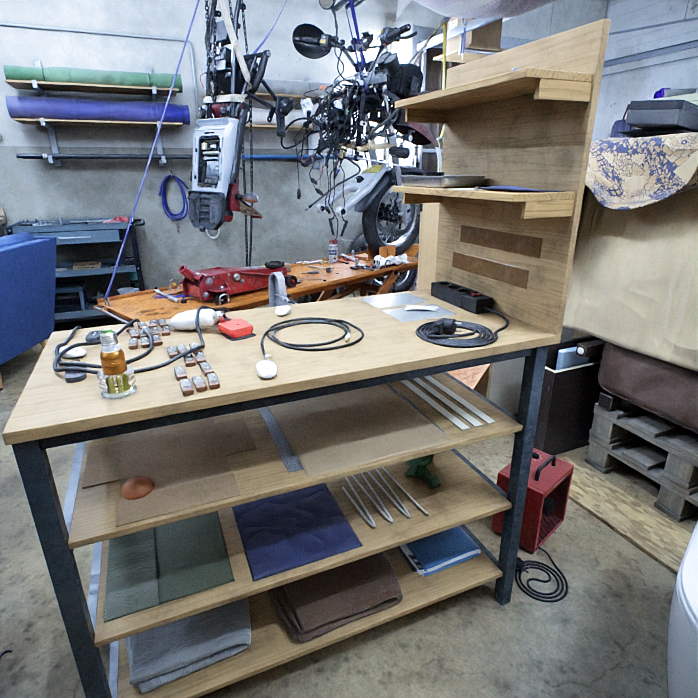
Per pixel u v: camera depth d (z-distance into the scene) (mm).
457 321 1202
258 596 1294
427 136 3336
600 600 1416
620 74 5149
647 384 1728
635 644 1285
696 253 1504
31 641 1304
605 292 1814
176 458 1066
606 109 5356
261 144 4204
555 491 1575
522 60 1087
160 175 3972
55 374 919
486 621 1353
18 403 805
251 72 2490
